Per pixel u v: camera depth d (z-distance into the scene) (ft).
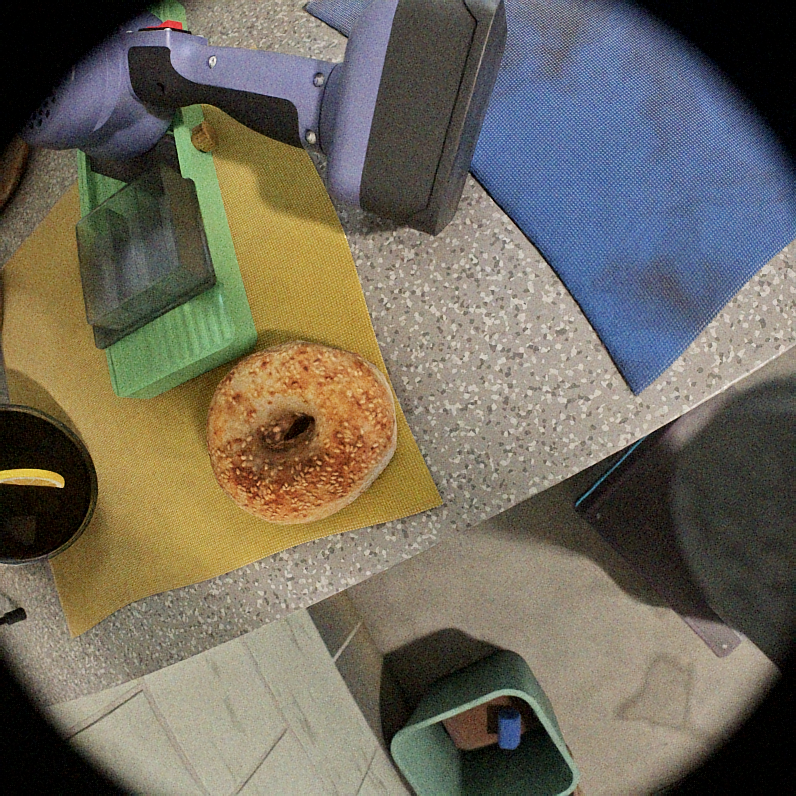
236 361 0.751
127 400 0.820
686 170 0.560
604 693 3.242
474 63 0.380
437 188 0.455
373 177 0.469
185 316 0.687
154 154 0.728
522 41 0.619
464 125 0.421
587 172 0.598
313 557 0.708
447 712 2.812
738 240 0.539
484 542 3.537
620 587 3.241
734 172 0.540
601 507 2.571
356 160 0.463
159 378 0.702
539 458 0.615
